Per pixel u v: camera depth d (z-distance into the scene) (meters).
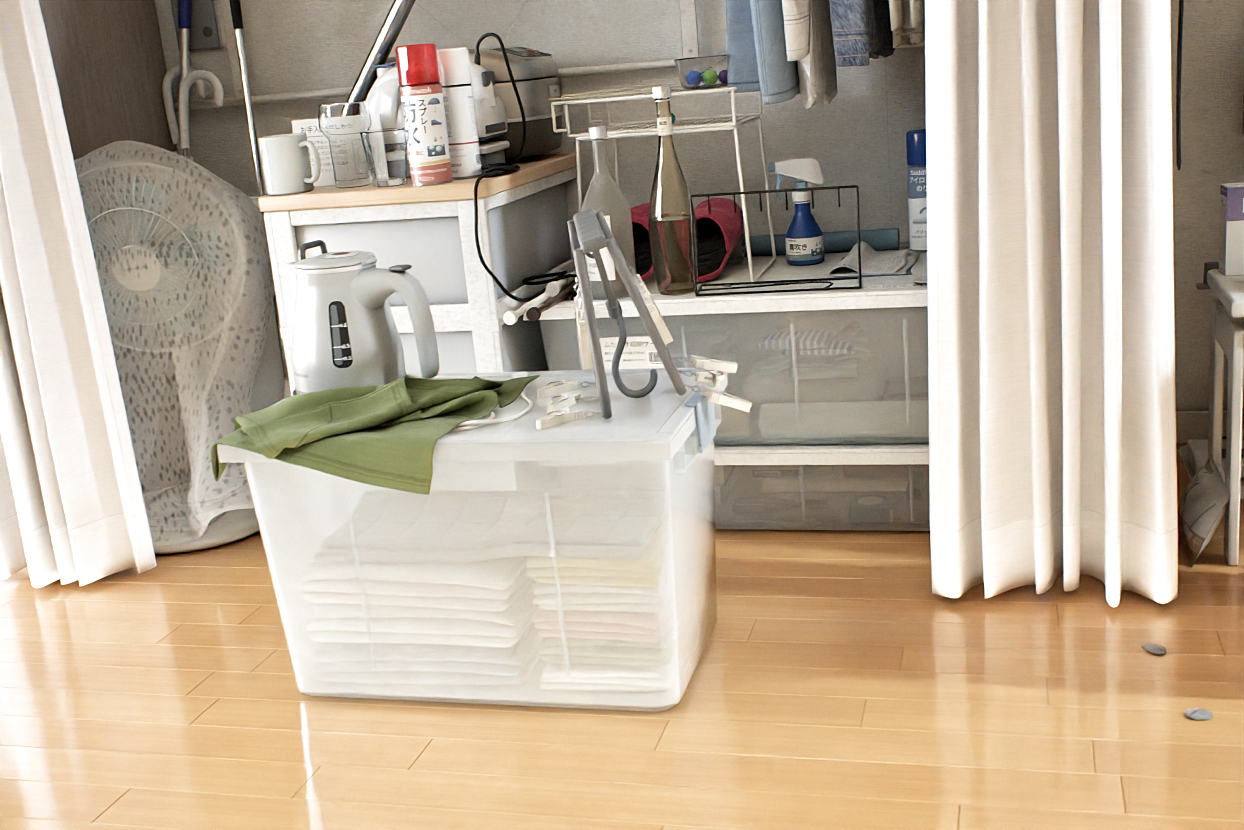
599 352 1.570
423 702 1.756
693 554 1.727
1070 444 1.826
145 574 2.316
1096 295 1.821
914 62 2.460
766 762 1.535
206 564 2.338
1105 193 1.713
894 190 2.530
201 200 2.314
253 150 2.578
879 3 2.228
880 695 1.665
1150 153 1.689
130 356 2.340
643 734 1.622
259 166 2.585
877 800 1.439
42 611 2.190
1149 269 1.727
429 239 2.185
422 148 2.125
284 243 2.233
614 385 1.813
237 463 2.291
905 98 2.481
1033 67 1.713
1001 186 1.785
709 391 1.662
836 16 1.971
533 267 2.408
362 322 1.766
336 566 1.714
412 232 2.189
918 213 2.393
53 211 2.175
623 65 2.568
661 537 1.599
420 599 1.697
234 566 2.316
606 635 1.692
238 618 2.088
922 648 1.780
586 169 2.672
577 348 2.436
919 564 2.058
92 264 2.183
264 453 1.636
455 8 2.654
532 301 2.178
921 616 1.877
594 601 1.638
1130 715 1.565
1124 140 1.738
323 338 1.758
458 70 2.160
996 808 1.405
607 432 1.589
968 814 1.399
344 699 1.784
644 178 2.646
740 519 2.301
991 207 1.769
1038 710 1.595
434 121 2.120
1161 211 1.708
